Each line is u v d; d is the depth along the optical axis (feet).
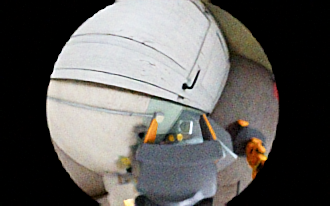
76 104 0.467
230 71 2.219
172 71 0.967
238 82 1.872
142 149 0.212
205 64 1.193
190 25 0.501
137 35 0.454
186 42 0.752
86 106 0.630
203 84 1.585
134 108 1.223
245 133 1.142
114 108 1.010
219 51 1.178
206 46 0.897
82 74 0.325
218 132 1.483
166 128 2.110
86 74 0.370
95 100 0.739
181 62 0.964
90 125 0.827
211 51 1.086
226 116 2.522
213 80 1.777
